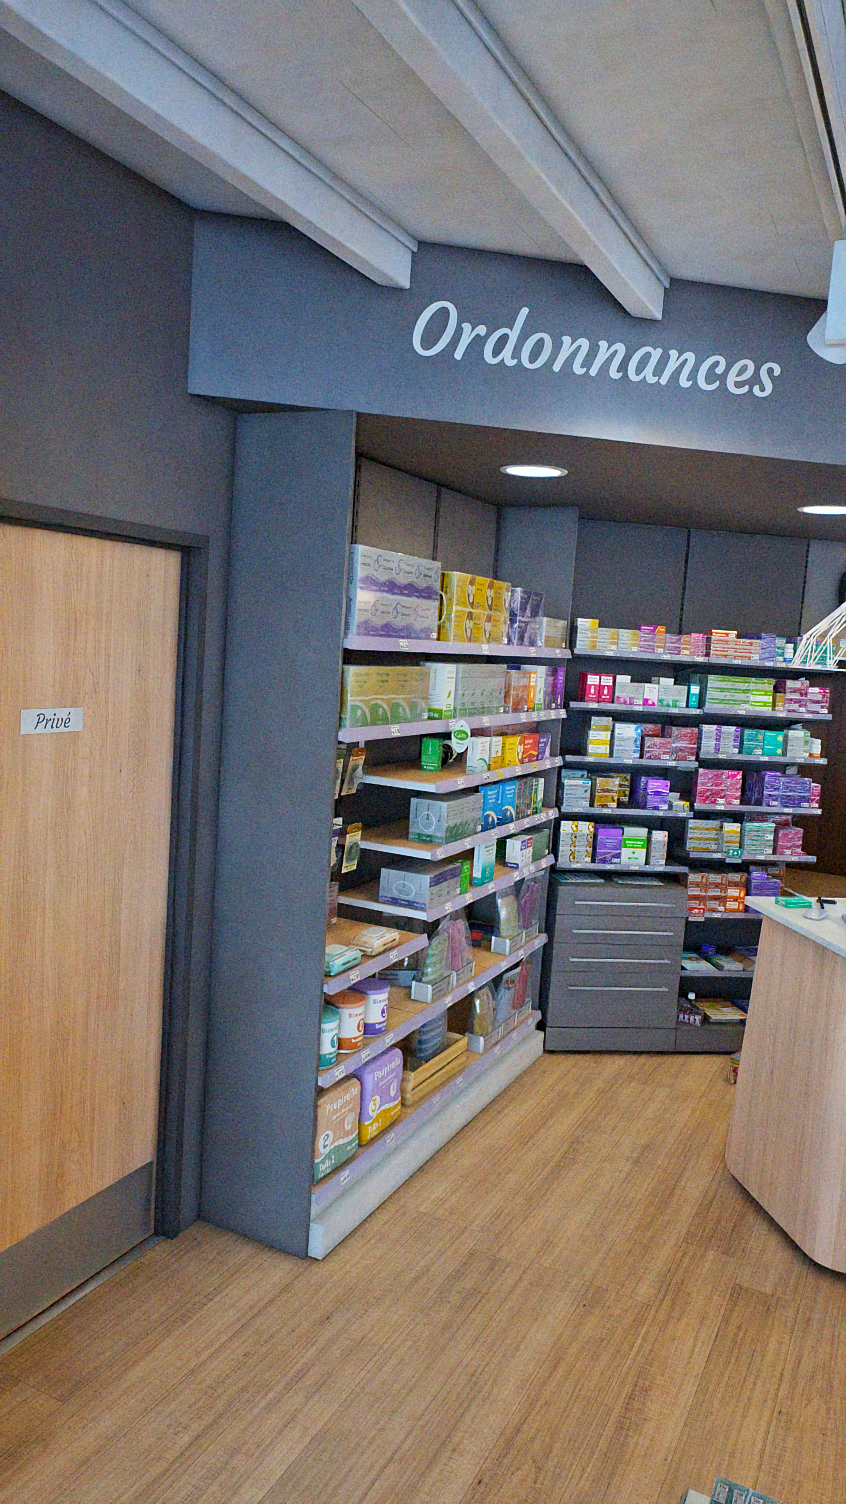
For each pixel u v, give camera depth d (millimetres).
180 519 2824
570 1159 3795
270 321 2813
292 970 3028
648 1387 2643
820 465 3212
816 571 5126
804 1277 3162
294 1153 3071
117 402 2572
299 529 2914
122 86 1883
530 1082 4440
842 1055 3107
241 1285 2942
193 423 2828
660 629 4657
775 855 4882
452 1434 2443
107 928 2828
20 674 2469
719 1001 5134
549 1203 3485
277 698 2986
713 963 4999
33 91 2183
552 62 1944
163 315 2681
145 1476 2264
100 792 2748
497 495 4337
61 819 2636
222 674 3060
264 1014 3085
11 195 2234
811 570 5122
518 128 2013
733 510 4311
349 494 2838
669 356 3037
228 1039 3152
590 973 4737
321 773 2937
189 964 3065
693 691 4710
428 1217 3352
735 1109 3694
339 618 2876
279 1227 3114
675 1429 2506
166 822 2998
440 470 3794
